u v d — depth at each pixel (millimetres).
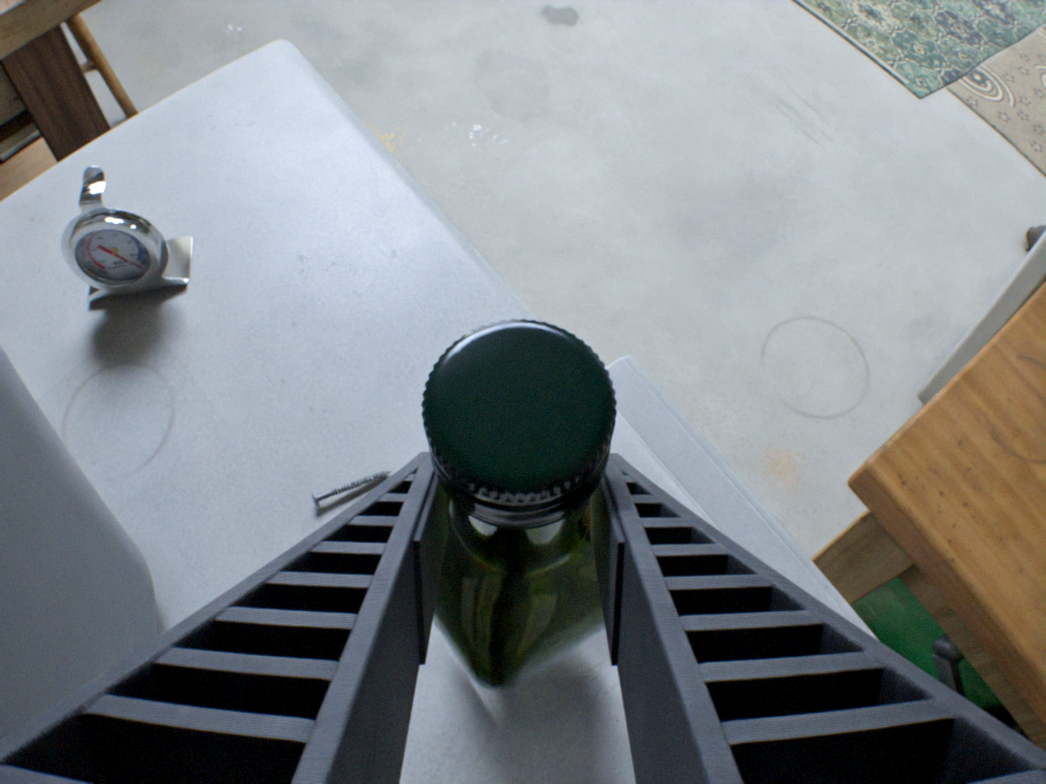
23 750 58
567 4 1862
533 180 1598
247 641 89
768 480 1312
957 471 402
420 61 1765
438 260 474
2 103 741
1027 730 420
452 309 459
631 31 1815
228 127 528
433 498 137
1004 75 1797
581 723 358
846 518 1280
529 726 358
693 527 121
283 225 488
